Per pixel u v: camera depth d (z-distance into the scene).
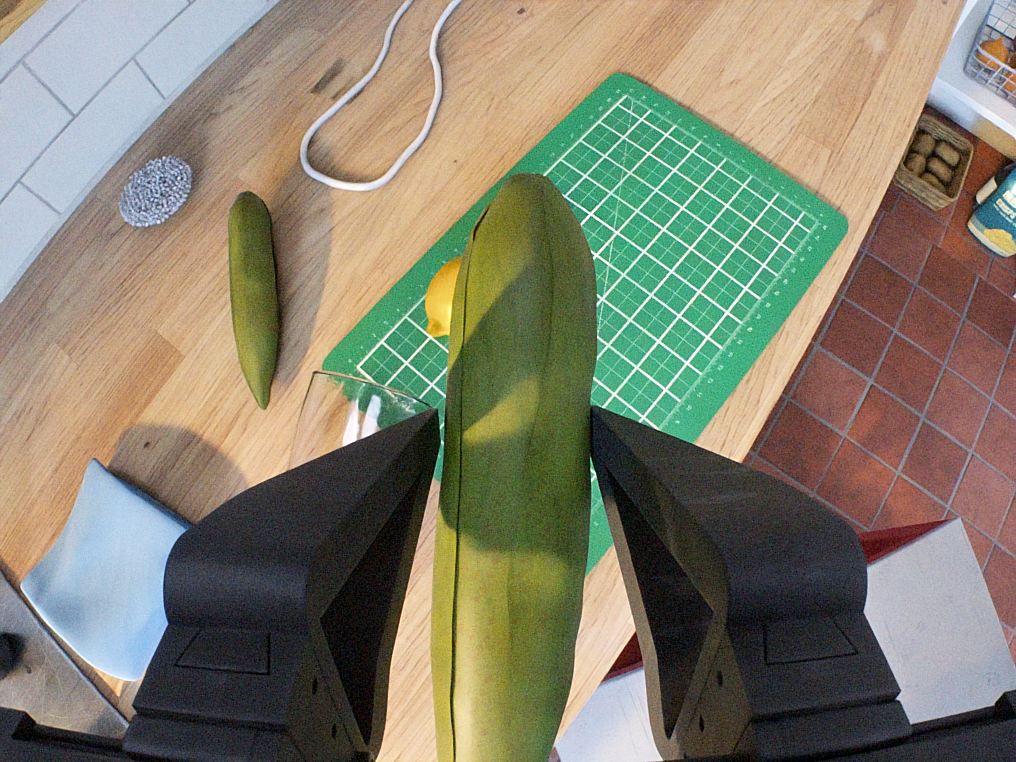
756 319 0.430
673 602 0.107
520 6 0.536
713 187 0.464
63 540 0.398
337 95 0.516
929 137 1.452
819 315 0.432
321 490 0.091
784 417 1.324
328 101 0.515
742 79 0.498
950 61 1.096
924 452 1.280
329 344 0.447
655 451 0.108
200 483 0.423
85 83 0.446
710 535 0.075
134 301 0.470
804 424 1.317
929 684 0.519
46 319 0.472
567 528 0.128
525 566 0.124
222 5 0.516
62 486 0.428
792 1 0.527
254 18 0.555
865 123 0.480
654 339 0.431
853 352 1.357
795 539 0.072
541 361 0.126
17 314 0.476
